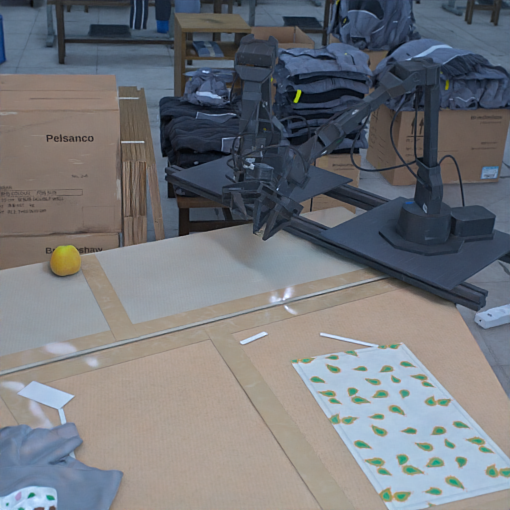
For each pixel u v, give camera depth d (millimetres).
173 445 1379
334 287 1897
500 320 2902
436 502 1288
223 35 7116
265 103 2076
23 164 2362
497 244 2041
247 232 2144
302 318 1774
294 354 1646
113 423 1423
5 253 2482
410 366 1627
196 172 2383
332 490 1299
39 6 7888
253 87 2074
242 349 1653
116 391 1506
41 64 5898
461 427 1461
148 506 1250
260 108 2245
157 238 2474
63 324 1694
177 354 1625
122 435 1396
